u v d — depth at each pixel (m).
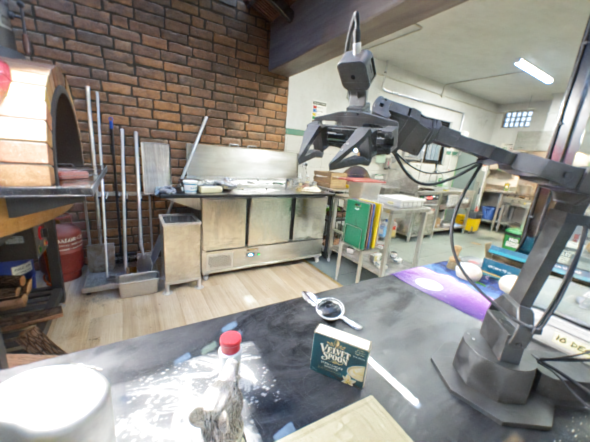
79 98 2.408
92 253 2.499
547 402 0.514
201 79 2.866
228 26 2.875
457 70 4.181
